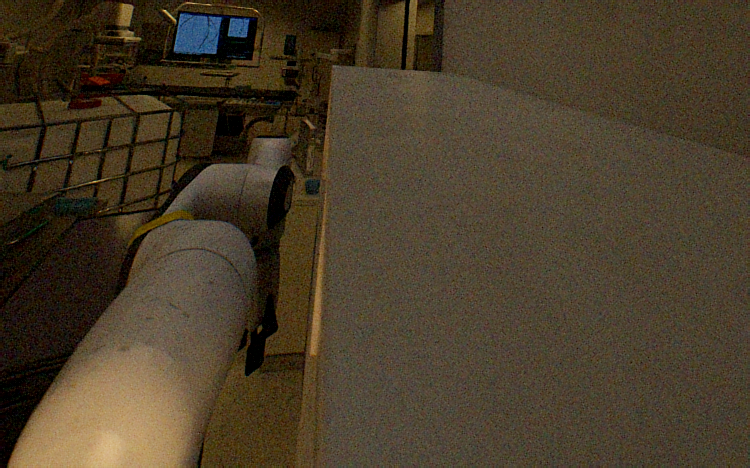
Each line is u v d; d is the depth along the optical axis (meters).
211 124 4.316
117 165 2.155
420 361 0.052
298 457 0.190
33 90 4.234
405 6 2.005
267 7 7.094
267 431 1.385
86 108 2.312
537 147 0.176
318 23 7.250
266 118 4.688
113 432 0.157
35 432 0.156
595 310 0.065
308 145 2.050
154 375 0.174
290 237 1.712
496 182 0.124
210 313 0.219
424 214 0.097
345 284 0.067
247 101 4.398
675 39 0.237
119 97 2.759
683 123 0.226
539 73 0.387
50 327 0.766
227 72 6.452
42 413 0.161
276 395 1.526
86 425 0.156
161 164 2.352
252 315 0.497
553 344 0.056
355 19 4.016
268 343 1.627
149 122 2.323
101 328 0.196
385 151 0.150
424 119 0.221
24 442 0.156
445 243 0.083
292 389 1.557
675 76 0.234
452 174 0.129
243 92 4.757
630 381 0.051
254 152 0.562
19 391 0.658
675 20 0.238
